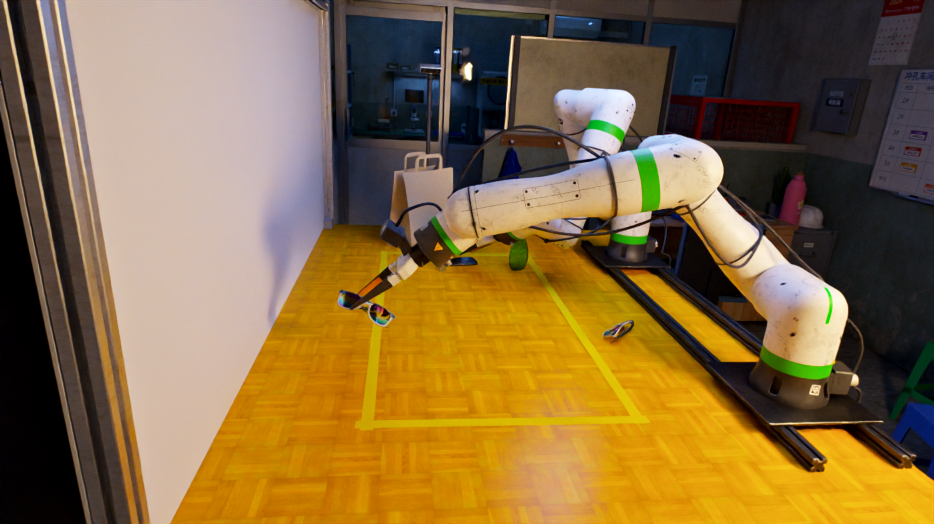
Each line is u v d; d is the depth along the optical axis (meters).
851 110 3.719
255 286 1.279
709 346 1.491
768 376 1.188
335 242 2.192
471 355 1.367
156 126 0.754
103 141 0.621
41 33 0.454
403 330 1.478
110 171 0.637
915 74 3.343
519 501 0.903
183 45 0.842
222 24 1.021
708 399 1.235
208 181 0.959
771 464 1.030
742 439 1.100
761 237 1.260
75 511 0.862
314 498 0.884
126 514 0.611
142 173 0.716
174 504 0.834
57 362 0.546
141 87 0.710
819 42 4.135
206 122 0.945
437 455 1.001
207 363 0.968
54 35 0.477
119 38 0.653
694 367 1.373
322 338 1.408
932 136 3.231
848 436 1.130
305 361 1.293
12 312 0.715
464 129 7.460
